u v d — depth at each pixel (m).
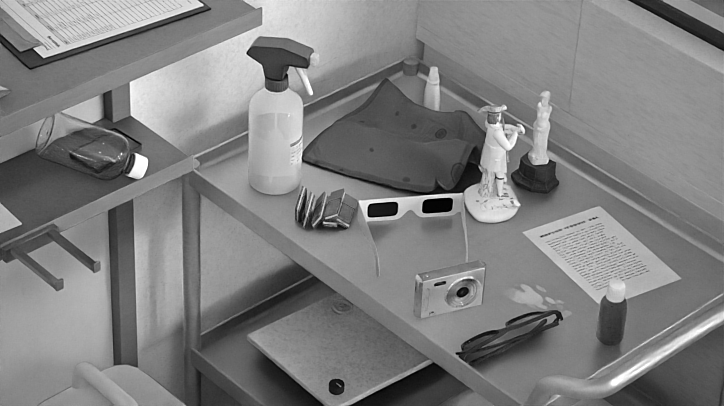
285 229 2.736
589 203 2.811
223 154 2.860
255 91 2.929
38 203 2.560
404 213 2.760
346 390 2.914
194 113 2.861
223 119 2.909
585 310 2.626
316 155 2.867
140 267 2.936
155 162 2.640
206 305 3.081
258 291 3.153
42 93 2.254
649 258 2.718
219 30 2.373
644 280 2.680
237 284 3.109
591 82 2.871
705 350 2.908
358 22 3.015
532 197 2.817
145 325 3.004
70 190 2.584
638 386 3.048
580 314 2.619
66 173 2.613
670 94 2.765
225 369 2.991
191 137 2.880
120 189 2.582
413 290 2.644
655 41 2.748
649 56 2.767
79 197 2.573
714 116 2.720
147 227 2.906
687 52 2.716
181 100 2.830
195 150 2.899
